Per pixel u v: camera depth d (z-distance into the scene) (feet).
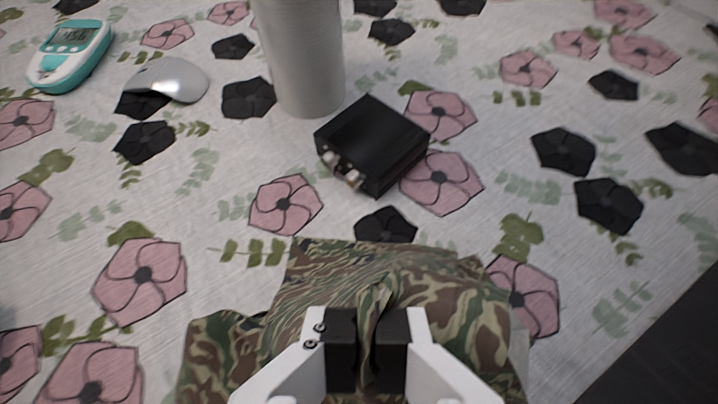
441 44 1.532
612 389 0.765
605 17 1.610
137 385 0.865
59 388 0.865
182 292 0.984
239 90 1.405
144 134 1.293
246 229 1.082
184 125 1.313
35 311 0.964
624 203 1.104
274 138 1.271
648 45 1.501
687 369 0.782
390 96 1.371
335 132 1.113
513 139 1.247
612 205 1.101
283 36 1.031
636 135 1.246
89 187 1.175
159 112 1.350
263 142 1.262
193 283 0.997
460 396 0.234
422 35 1.567
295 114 1.308
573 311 0.937
